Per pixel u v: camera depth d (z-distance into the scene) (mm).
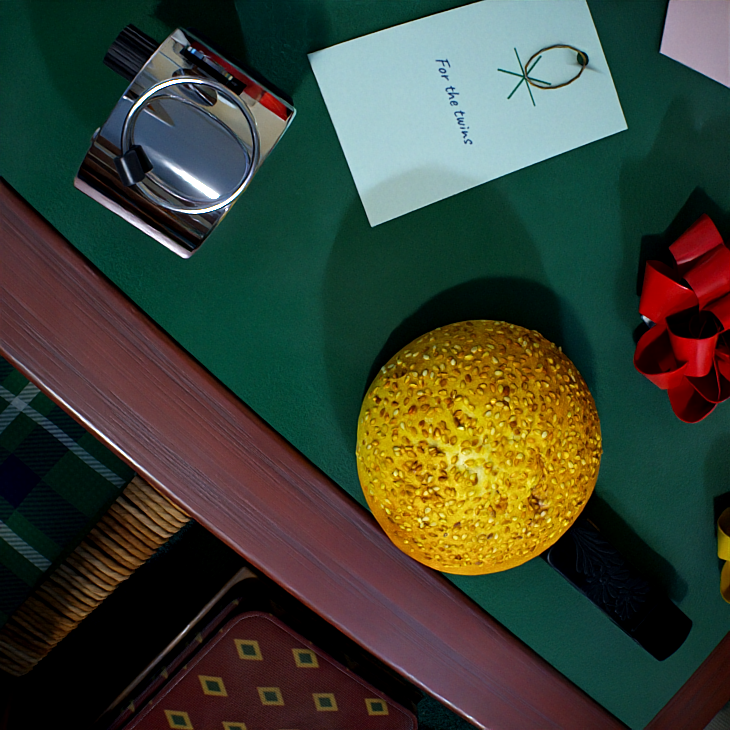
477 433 183
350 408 210
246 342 199
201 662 636
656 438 242
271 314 200
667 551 252
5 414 355
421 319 212
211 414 199
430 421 184
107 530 421
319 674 669
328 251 201
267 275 198
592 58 212
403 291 209
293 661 659
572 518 201
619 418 236
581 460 195
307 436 208
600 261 224
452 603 229
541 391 189
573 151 216
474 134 206
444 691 235
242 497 205
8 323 181
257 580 681
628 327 231
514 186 213
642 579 233
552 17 206
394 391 191
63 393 188
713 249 212
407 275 208
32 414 357
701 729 276
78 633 895
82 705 745
